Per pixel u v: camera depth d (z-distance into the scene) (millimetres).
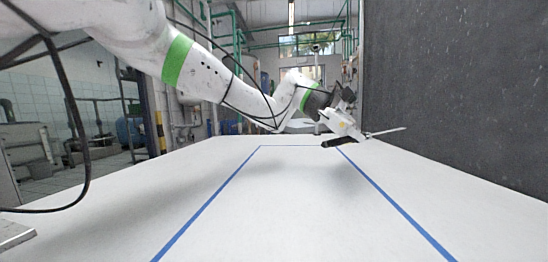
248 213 269
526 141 248
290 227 231
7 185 1044
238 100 383
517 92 256
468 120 346
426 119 473
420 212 234
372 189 319
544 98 225
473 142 335
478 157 325
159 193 344
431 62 447
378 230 209
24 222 240
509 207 220
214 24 2269
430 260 157
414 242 182
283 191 341
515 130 261
